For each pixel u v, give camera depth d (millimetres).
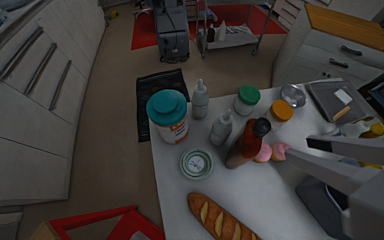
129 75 1742
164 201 363
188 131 446
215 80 1620
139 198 1070
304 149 407
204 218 304
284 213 327
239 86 1567
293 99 469
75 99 1389
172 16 1387
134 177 1152
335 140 117
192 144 438
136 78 1704
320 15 936
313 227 302
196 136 449
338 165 87
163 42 1555
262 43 1995
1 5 940
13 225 906
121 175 1162
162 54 1710
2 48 680
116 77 1745
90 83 1735
